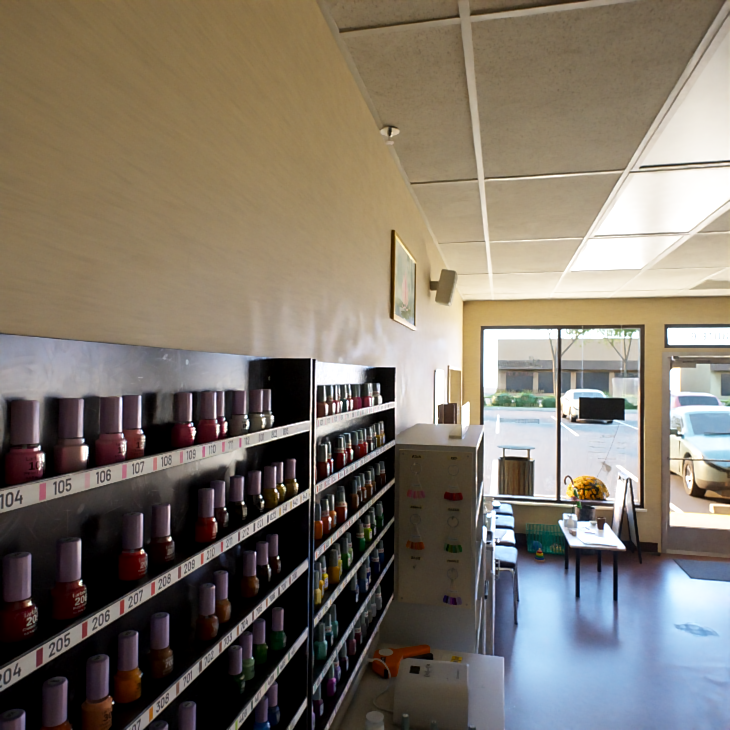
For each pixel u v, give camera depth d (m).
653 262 4.410
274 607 1.061
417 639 2.145
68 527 0.596
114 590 0.620
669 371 6.385
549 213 3.157
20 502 0.449
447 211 3.142
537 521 6.564
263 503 0.993
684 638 4.191
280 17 1.167
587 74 1.713
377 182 2.086
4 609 0.490
